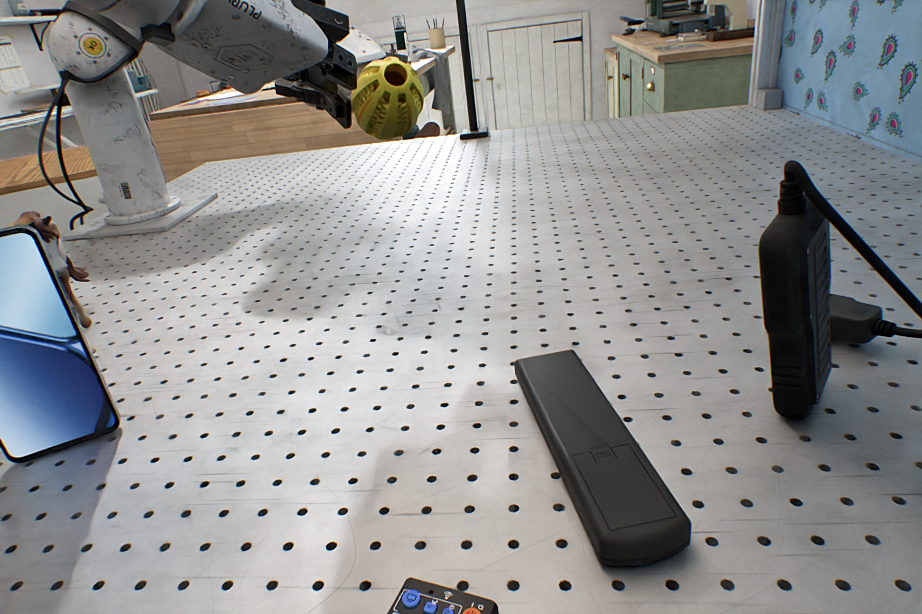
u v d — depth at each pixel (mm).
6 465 437
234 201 1061
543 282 602
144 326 628
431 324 557
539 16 4501
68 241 965
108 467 420
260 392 484
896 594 266
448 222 807
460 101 4840
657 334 487
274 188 1111
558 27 4504
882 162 811
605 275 599
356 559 321
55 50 822
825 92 1020
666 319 506
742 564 289
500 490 354
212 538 348
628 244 662
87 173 2004
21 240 388
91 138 936
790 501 321
